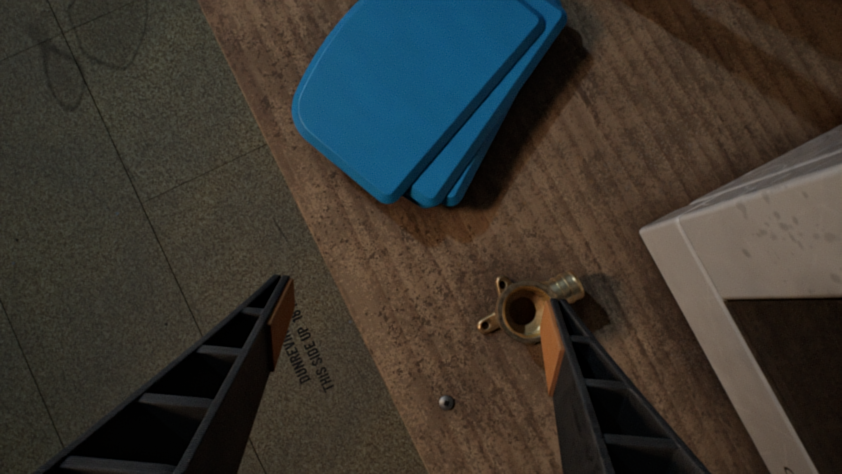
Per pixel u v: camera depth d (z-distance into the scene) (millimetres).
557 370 129
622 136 354
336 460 1141
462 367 335
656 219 349
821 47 365
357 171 316
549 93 356
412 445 1149
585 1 364
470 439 330
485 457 329
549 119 354
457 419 331
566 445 118
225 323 124
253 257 1183
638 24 363
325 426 1148
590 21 362
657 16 364
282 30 355
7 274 1164
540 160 351
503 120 353
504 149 351
